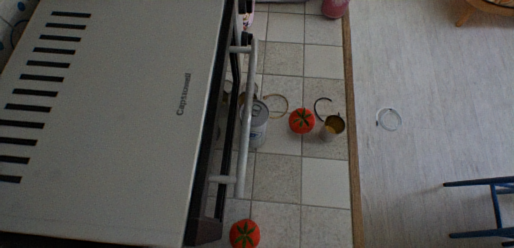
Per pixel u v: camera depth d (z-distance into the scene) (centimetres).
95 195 29.3
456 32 181.4
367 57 174.2
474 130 153.8
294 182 54.7
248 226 47.8
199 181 30.2
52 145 31.6
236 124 59.9
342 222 51.7
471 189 141.0
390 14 188.1
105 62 36.2
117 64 36.0
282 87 63.5
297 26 70.7
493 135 152.5
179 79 35.0
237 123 60.0
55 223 28.2
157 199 29.1
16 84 34.9
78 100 33.9
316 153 57.1
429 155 148.3
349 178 55.1
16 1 41.3
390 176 144.0
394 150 149.6
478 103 160.5
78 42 37.5
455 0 192.6
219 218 47.0
